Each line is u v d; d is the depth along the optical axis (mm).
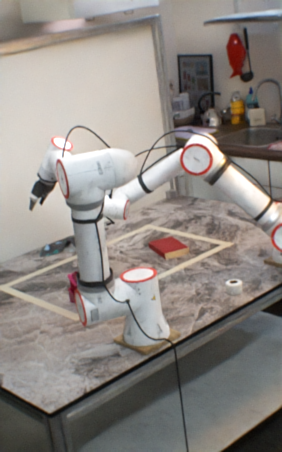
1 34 4249
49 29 4453
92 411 3104
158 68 3740
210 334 2548
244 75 4679
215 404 3040
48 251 3367
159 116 3817
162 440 2854
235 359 3361
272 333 3547
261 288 2727
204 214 3605
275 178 4082
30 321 2705
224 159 2686
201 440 2823
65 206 3507
